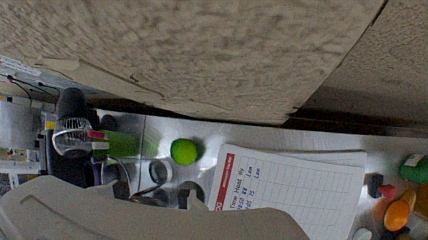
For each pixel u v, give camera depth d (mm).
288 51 51
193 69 82
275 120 248
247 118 282
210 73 86
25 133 594
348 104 464
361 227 186
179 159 291
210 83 104
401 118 428
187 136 349
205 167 326
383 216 164
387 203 168
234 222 72
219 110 213
